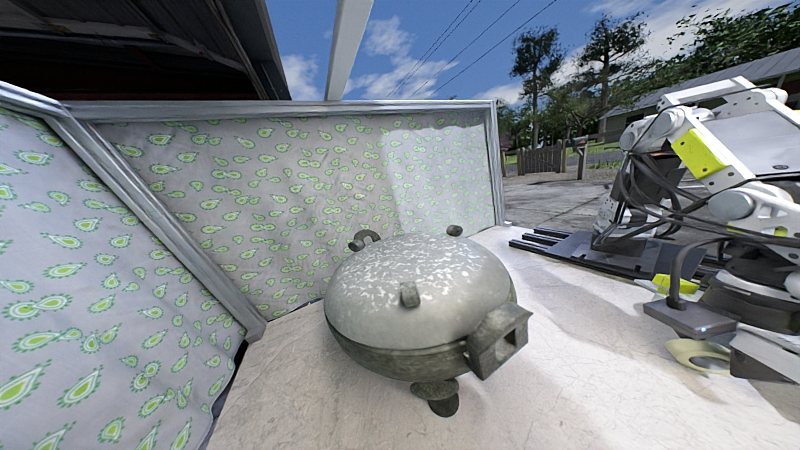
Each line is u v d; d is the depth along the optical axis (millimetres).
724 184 203
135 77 2304
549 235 659
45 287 203
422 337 178
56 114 257
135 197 319
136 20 1417
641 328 300
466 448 209
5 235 192
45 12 1260
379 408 260
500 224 839
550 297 395
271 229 454
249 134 400
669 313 204
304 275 518
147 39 1558
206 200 387
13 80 1962
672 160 312
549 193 3518
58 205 245
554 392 242
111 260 269
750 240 171
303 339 408
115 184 302
